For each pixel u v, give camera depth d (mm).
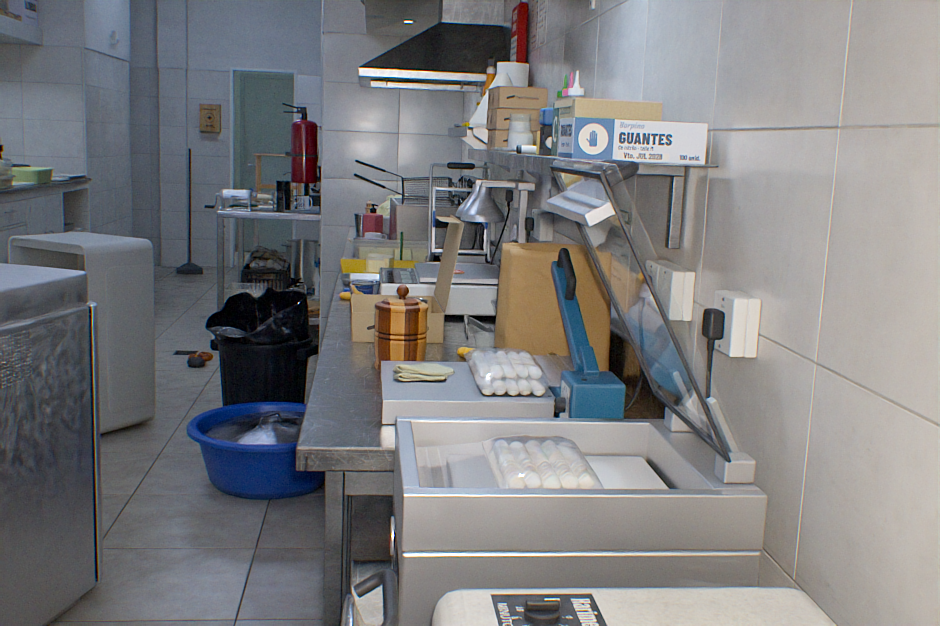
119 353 4550
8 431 2552
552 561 1176
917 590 995
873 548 1083
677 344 1153
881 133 1086
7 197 6199
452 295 2748
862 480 1110
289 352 4487
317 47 10194
